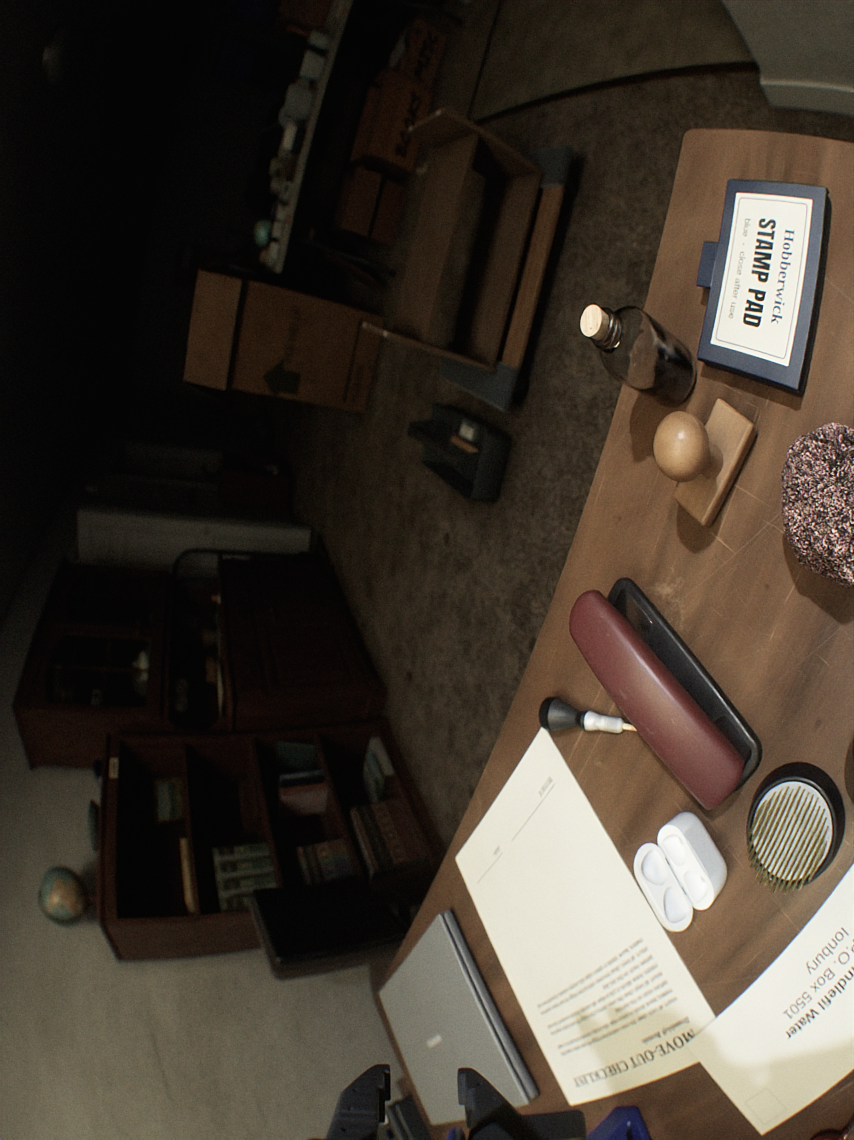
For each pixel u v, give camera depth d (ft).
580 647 0.884
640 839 0.873
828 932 0.436
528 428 4.842
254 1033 3.493
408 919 4.018
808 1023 0.391
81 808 4.727
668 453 0.674
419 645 6.653
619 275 3.770
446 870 1.549
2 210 4.338
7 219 4.608
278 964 2.841
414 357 7.352
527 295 4.378
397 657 7.251
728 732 0.678
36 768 4.724
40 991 2.437
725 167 0.742
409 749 6.734
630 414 1.009
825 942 0.434
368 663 8.024
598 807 0.995
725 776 0.613
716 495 0.759
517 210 4.274
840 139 1.765
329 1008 4.100
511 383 4.461
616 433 1.045
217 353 7.111
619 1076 0.730
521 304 4.458
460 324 5.146
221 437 18.883
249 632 7.380
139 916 3.964
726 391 0.786
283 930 3.246
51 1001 2.441
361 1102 0.252
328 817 6.024
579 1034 0.883
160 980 3.497
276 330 7.661
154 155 15.200
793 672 0.628
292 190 6.621
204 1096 2.590
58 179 6.308
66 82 4.997
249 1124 2.529
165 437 16.818
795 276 0.594
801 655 0.618
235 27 15.669
